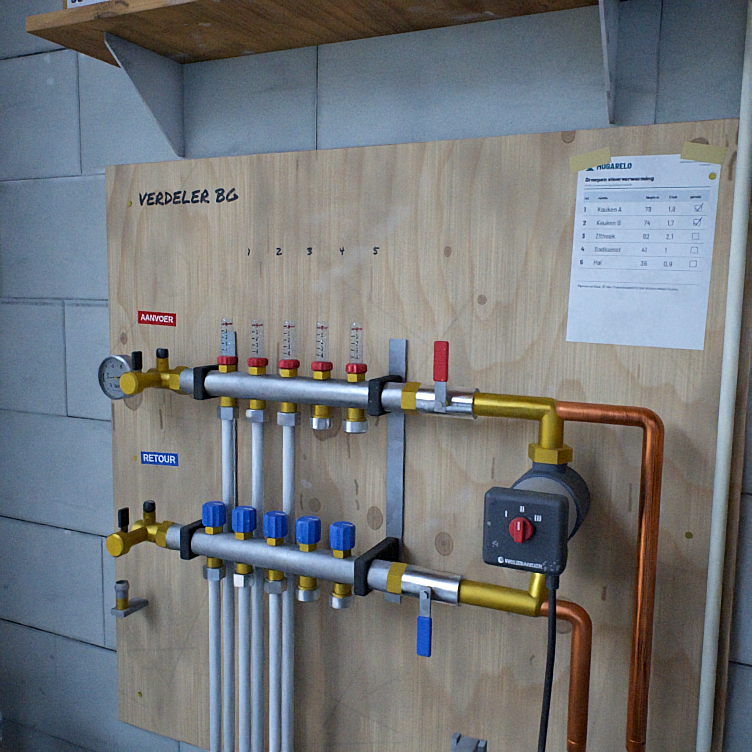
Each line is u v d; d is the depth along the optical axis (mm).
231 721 1089
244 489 1110
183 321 1128
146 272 1149
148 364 1165
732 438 809
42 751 1386
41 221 1258
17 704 1404
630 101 851
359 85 990
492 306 923
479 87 923
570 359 889
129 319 1173
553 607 752
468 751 681
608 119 863
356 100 994
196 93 1101
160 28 953
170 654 1204
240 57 1064
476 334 935
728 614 842
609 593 896
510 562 758
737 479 825
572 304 881
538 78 892
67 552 1308
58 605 1331
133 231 1152
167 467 1169
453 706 999
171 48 1031
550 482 812
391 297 980
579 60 870
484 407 871
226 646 1076
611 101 832
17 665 1393
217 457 1126
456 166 925
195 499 1152
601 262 863
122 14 908
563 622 924
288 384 978
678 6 822
